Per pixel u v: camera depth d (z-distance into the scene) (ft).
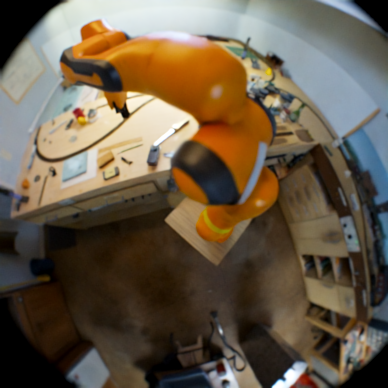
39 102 2.360
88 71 0.415
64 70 0.446
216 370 1.701
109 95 1.065
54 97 3.105
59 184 1.963
